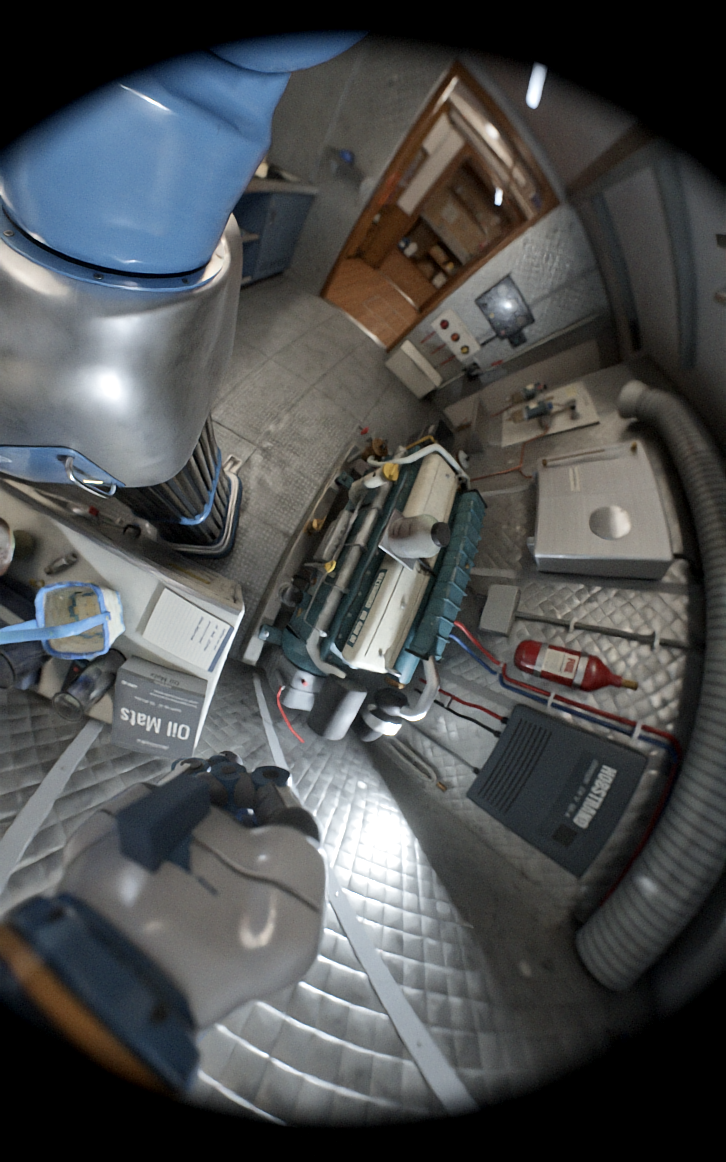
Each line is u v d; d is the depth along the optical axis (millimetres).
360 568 791
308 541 1254
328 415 1428
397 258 1597
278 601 1195
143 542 565
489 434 1267
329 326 1288
